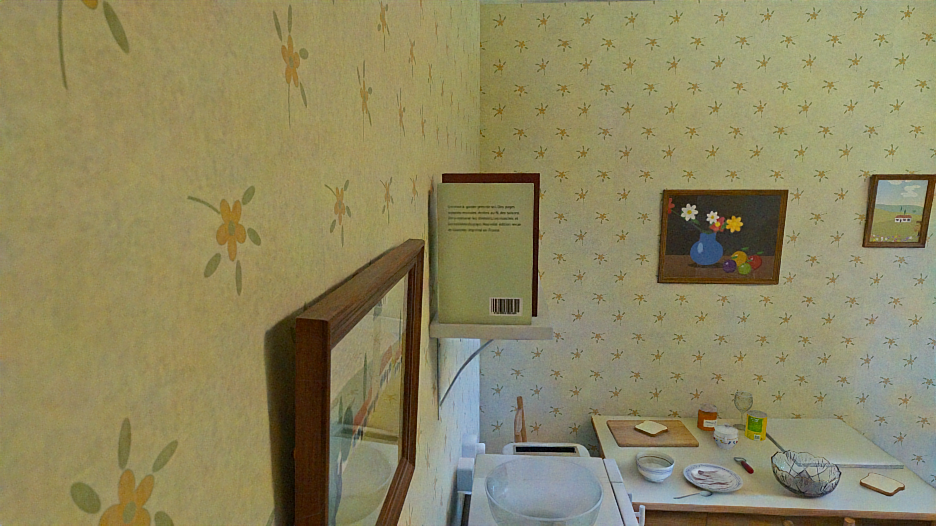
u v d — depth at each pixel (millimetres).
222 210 264
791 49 2352
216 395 260
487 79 2457
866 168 2407
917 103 2352
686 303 2554
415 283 651
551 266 2570
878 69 2341
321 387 317
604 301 2579
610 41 2397
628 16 2376
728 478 2077
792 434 2395
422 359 885
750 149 2428
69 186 172
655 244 2521
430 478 992
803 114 2390
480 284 939
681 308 2559
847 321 2516
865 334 2520
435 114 1011
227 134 268
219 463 263
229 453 272
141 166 205
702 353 2586
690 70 2393
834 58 2346
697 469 2127
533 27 2410
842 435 2384
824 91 2370
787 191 2413
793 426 2469
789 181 2438
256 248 299
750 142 2423
